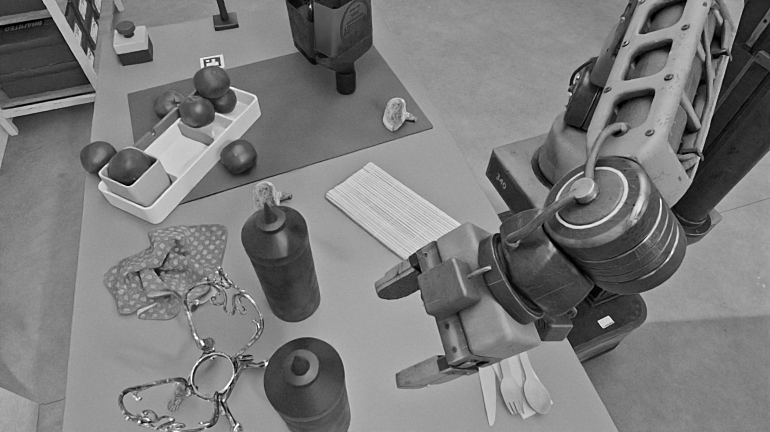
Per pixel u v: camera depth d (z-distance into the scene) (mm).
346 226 777
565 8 2576
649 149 280
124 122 926
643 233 261
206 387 615
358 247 752
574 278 305
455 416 597
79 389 610
